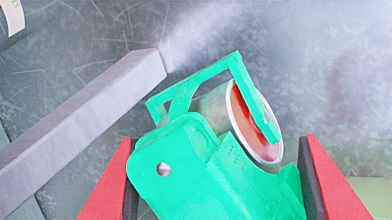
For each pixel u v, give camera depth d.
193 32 0.495
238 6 0.472
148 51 0.507
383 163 0.487
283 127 0.504
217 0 0.476
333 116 0.484
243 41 0.483
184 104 0.182
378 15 0.437
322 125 0.491
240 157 0.175
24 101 0.592
